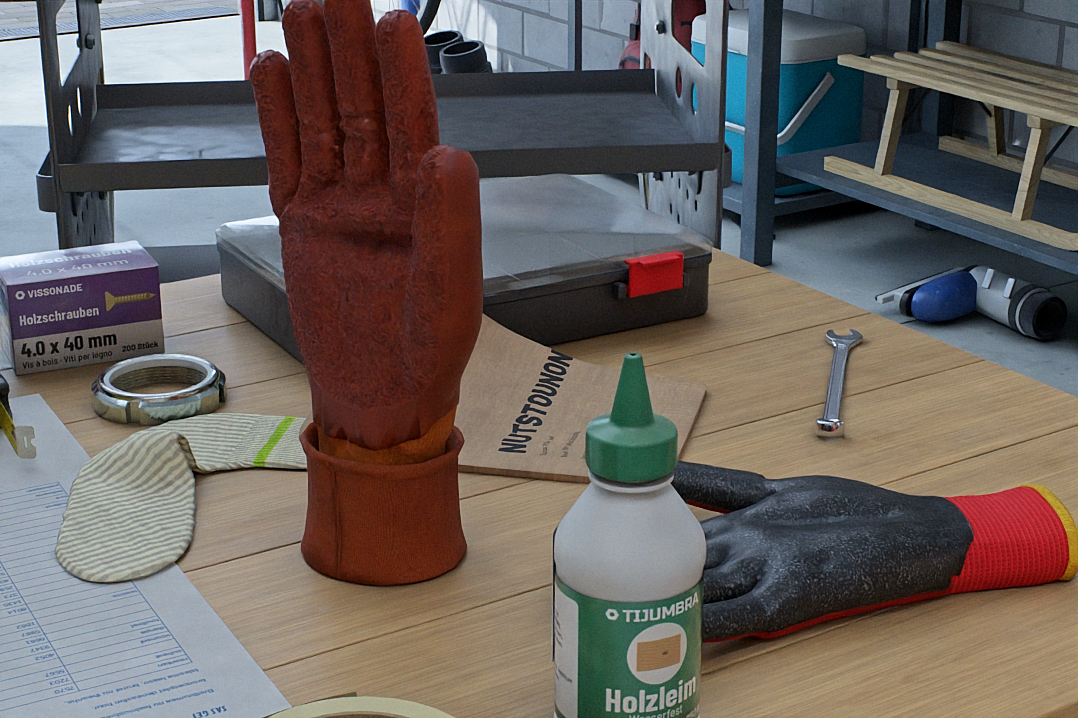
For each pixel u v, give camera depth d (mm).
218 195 4419
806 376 1153
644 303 1229
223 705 791
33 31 6419
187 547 933
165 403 1079
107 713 785
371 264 854
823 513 894
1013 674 814
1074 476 1012
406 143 826
